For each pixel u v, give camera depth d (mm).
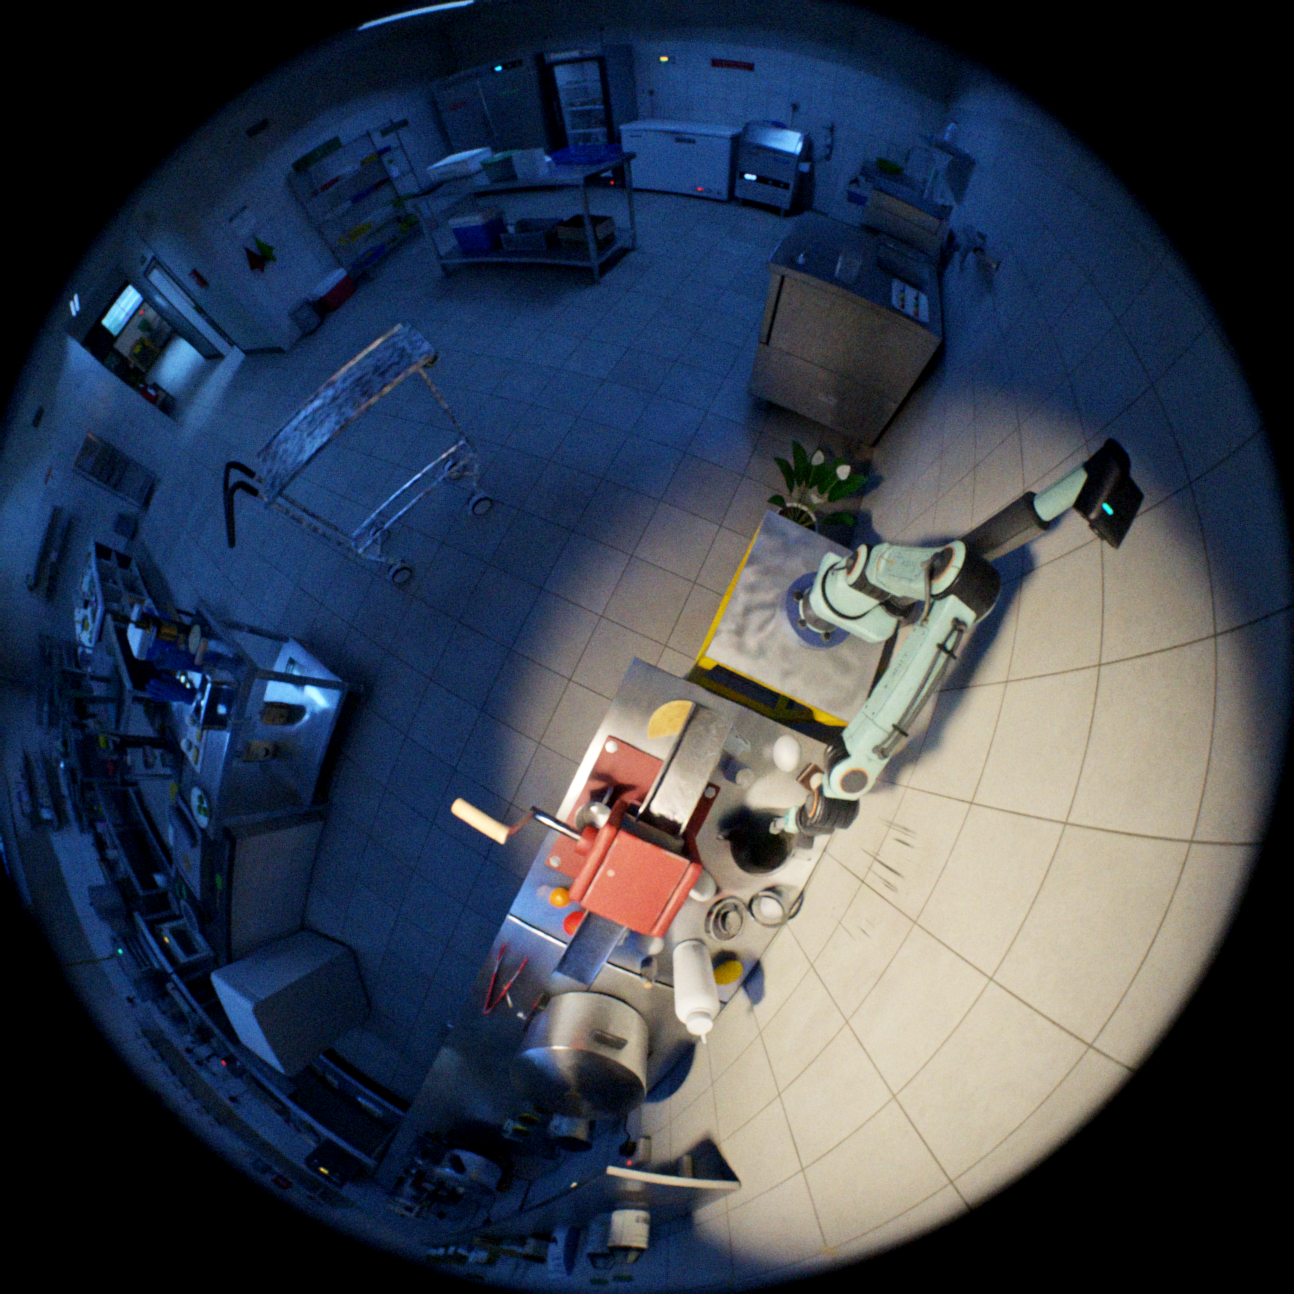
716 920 755
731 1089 472
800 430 1906
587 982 619
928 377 1228
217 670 938
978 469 743
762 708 1466
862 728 357
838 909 638
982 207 586
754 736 883
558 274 2310
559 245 2139
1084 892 178
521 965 802
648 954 796
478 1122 647
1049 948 179
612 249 2091
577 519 1878
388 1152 527
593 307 2188
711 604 1762
